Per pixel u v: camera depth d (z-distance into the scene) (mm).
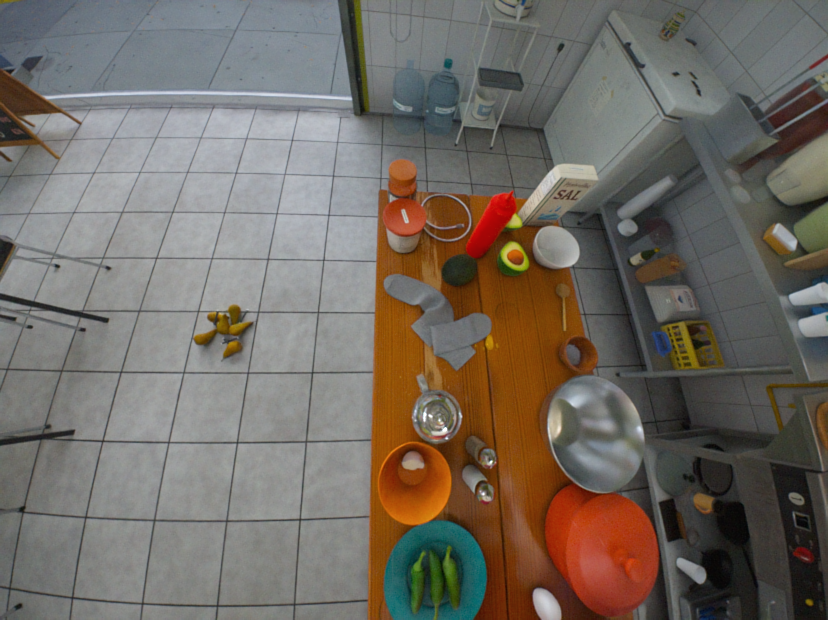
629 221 1516
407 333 494
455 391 468
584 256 1755
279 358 1351
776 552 662
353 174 1787
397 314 504
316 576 1070
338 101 2018
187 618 969
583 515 354
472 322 503
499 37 1524
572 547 339
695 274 1441
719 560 1042
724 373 947
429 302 512
